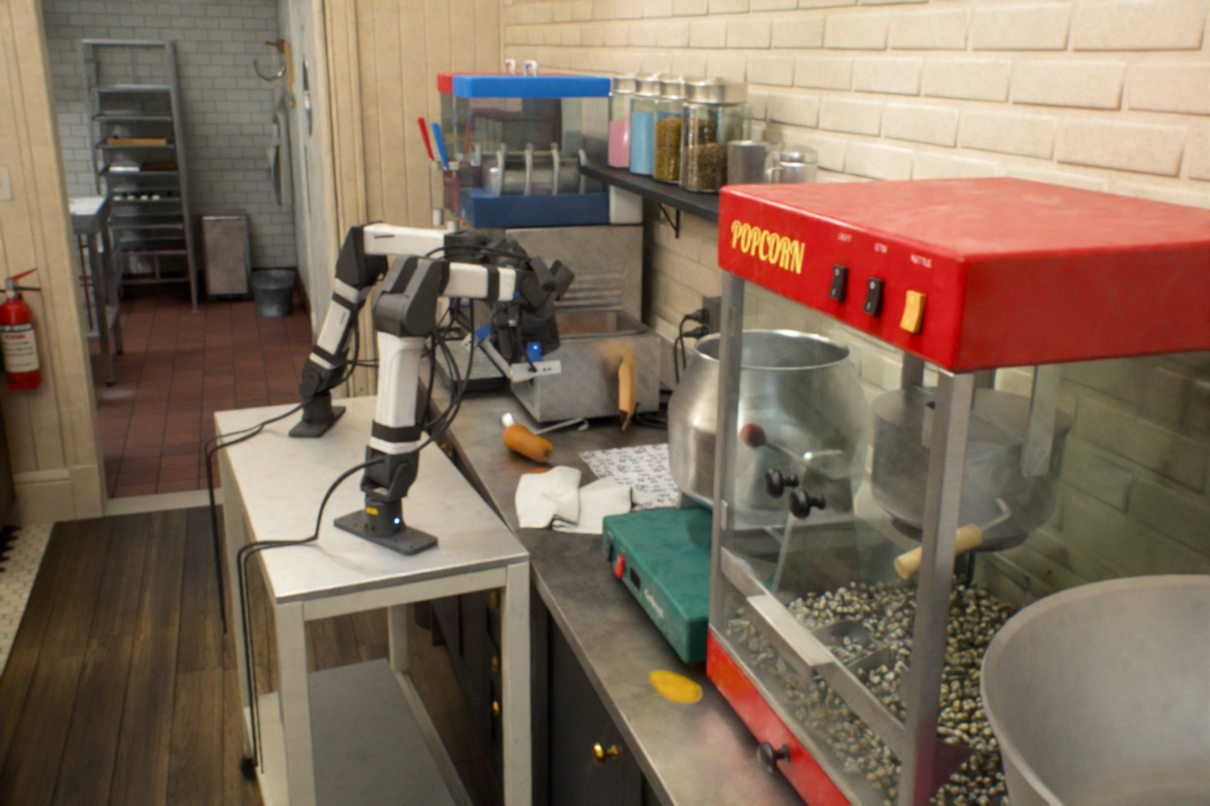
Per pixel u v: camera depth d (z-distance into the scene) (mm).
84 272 5915
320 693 2630
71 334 4200
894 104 1844
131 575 3934
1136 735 1039
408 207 4449
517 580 1897
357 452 2351
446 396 2822
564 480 2230
